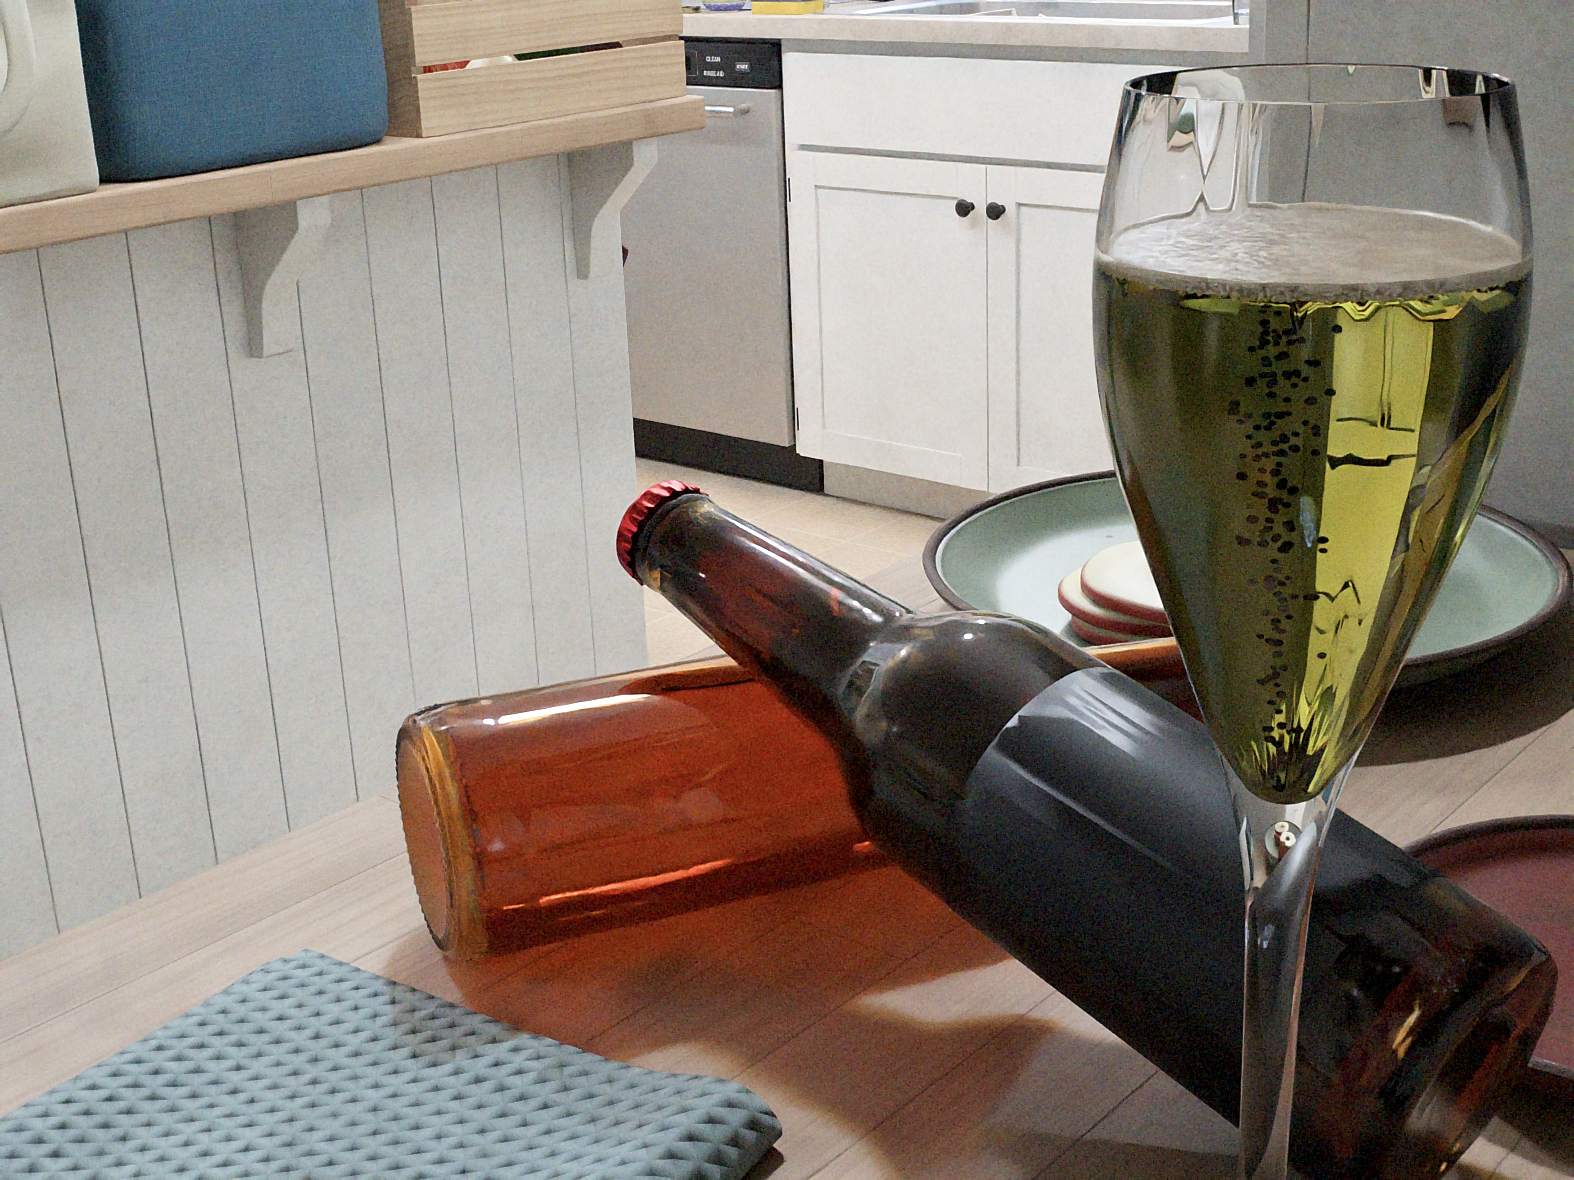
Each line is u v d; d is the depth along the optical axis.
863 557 3.572
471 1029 0.434
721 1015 0.451
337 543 2.197
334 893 0.512
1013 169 3.335
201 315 2.010
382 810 0.557
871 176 3.531
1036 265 3.368
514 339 2.338
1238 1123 0.372
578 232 2.371
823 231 3.646
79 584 1.962
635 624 2.590
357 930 0.494
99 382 1.937
